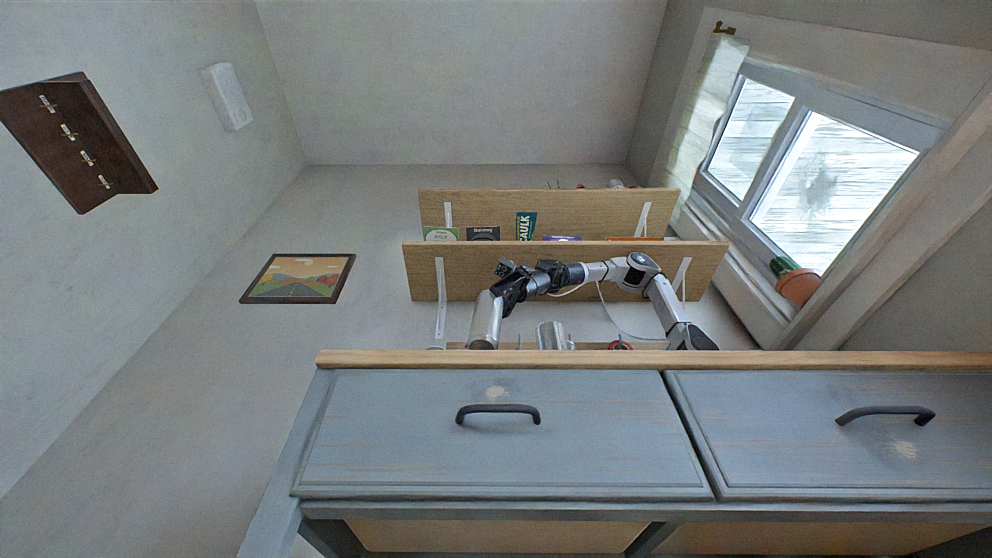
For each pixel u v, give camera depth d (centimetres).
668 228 145.1
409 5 150.5
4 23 71.6
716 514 39.5
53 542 65.7
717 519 40.6
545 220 130.9
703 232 122.9
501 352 52.3
